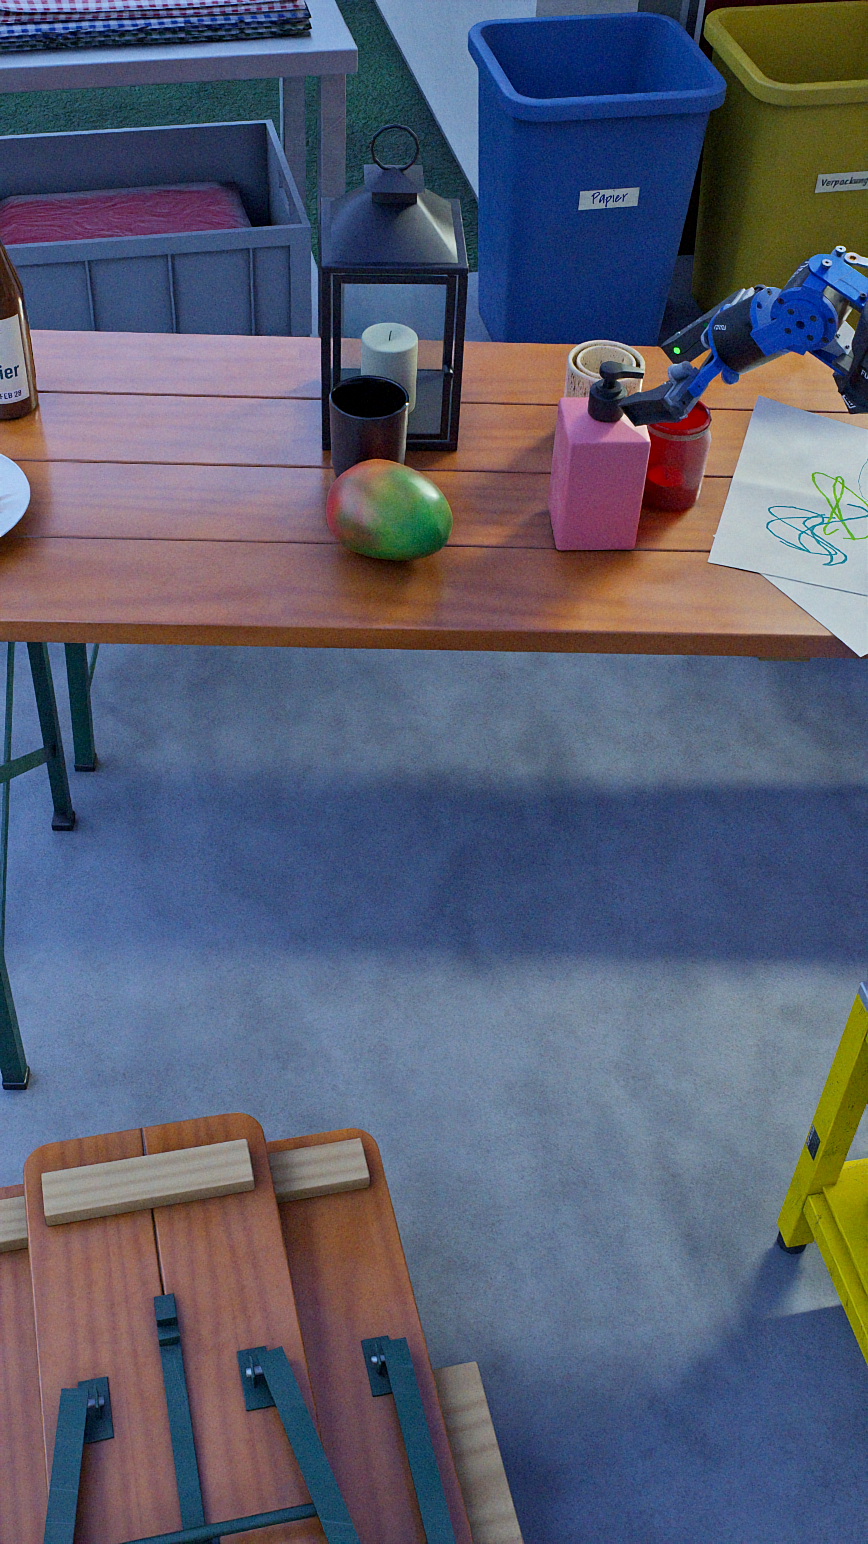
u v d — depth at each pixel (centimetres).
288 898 236.6
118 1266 170.7
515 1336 192.7
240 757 255.4
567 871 242.1
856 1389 189.9
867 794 255.2
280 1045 219.3
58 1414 157.0
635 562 167.1
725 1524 179.0
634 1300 196.4
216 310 291.1
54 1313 166.9
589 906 237.7
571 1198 205.4
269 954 229.6
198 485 173.1
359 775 253.8
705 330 147.2
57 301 283.5
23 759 212.1
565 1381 189.3
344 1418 167.6
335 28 266.1
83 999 223.1
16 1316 173.7
